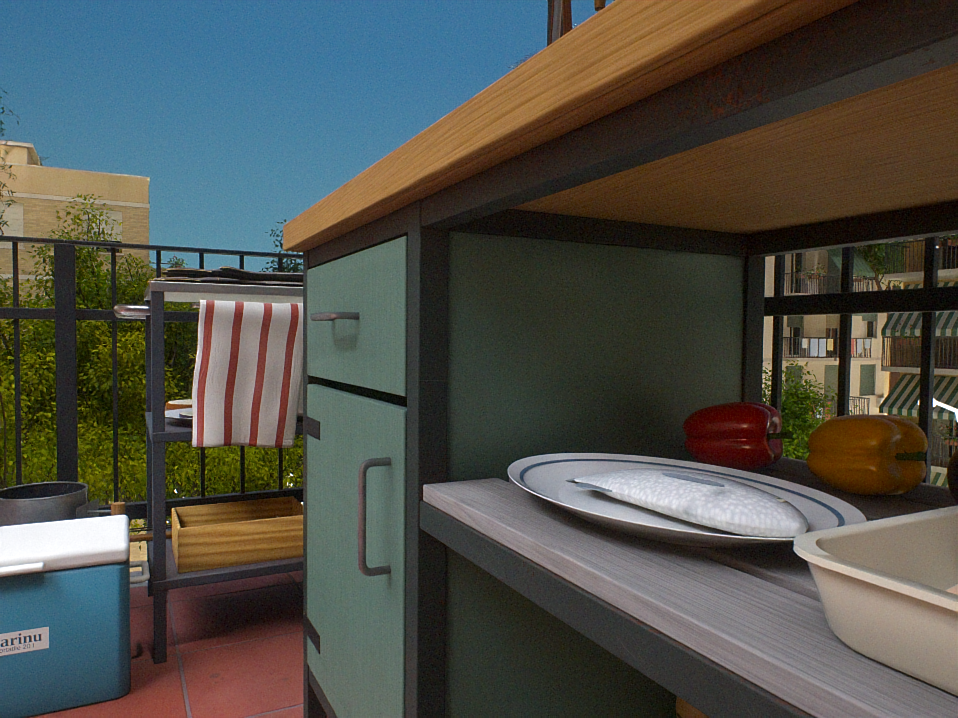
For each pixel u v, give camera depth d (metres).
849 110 0.439
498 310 0.786
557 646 0.842
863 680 0.323
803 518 0.513
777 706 0.337
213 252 2.009
